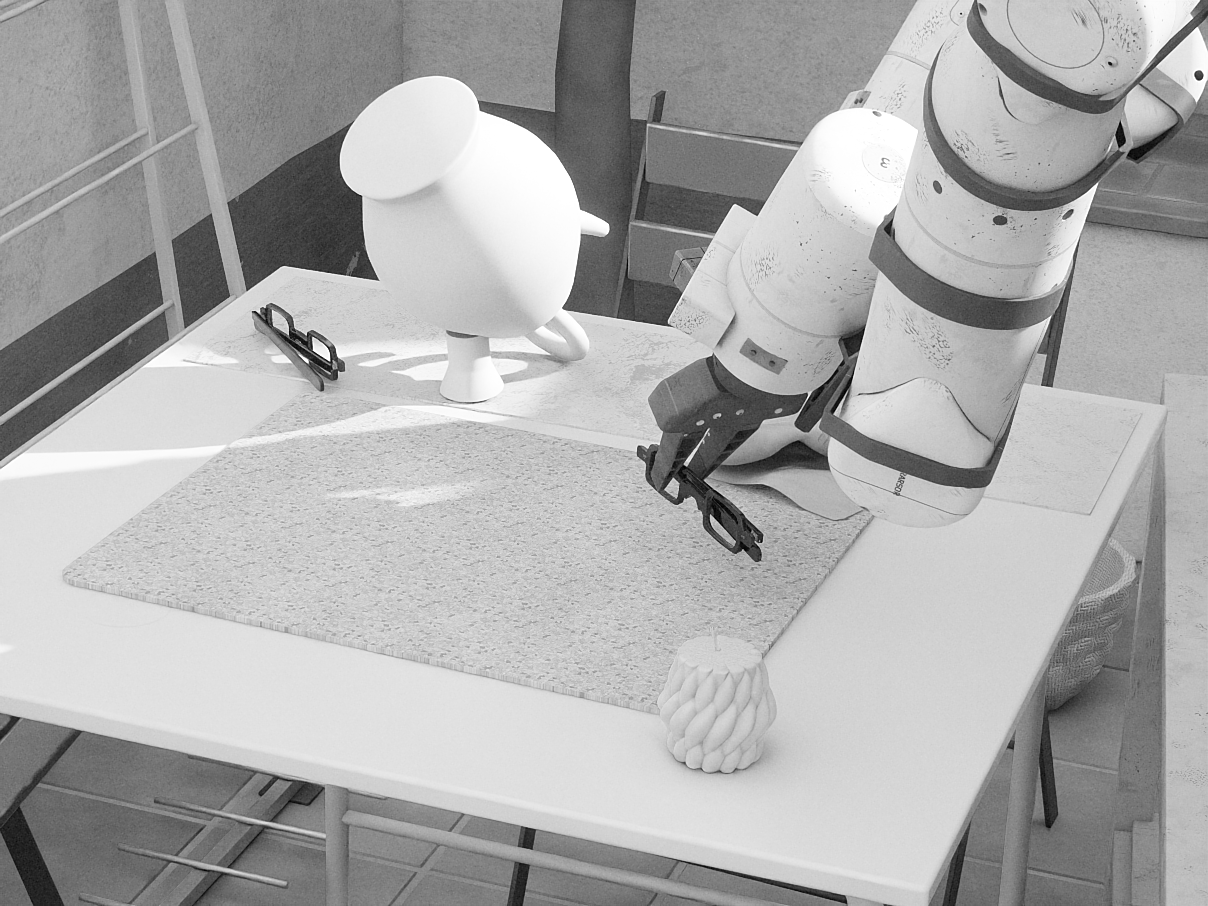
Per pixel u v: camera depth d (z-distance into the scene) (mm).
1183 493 2399
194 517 2148
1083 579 2114
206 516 2150
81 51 3466
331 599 2033
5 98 3319
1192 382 2621
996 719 1913
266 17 3923
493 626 2003
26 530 2129
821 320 1880
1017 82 1514
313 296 2576
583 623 2011
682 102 4259
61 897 3008
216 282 3912
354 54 4217
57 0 3393
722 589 2065
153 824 3146
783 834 1773
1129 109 1925
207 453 2265
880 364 1744
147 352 3755
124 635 1984
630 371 2438
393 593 2044
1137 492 3775
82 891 3020
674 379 2007
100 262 3597
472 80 4361
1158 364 3701
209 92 3801
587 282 3792
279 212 4063
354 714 1893
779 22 4162
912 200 1652
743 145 2838
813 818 1791
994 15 1497
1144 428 2365
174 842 3114
